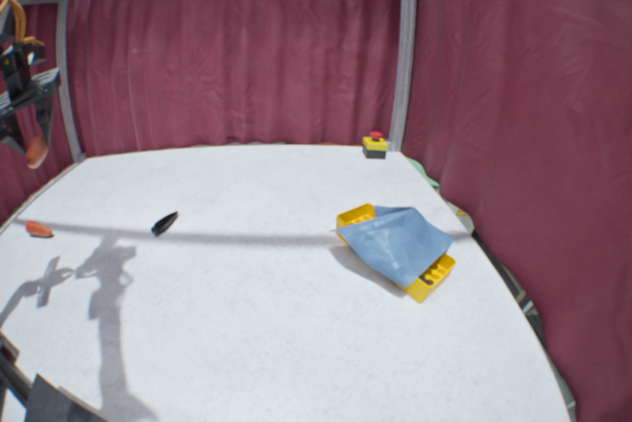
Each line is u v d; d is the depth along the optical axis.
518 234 0.340
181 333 0.267
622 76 0.084
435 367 0.236
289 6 0.640
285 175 0.668
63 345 0.188
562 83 0.203
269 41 0.702
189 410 0.182
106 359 0.202
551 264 0.261
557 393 0.142
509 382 0.191
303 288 0.350
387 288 0.351
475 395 0.191
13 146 0.155
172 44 0.670
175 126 0.828
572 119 0.205
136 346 0.234
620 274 0.110
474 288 0.339
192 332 0.271
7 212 0.393
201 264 0.378
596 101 0.150
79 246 0.371
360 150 0.862
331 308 0.321
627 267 0.100
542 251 0.285
